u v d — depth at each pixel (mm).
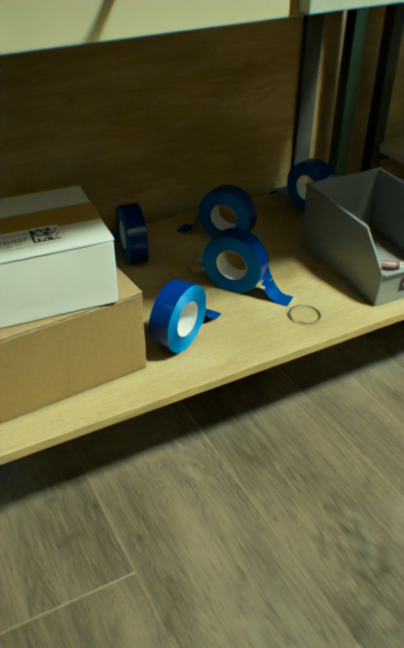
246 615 802
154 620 798
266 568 853
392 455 1006
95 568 855
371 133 1376
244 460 1000
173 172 1261
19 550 877
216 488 958
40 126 1093
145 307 1032
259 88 1250
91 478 974
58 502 940
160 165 1240
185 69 1159
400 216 1141
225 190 1136
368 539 887
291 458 1003
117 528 904
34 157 1117
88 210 821
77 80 1080
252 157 1329
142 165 1222
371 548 876
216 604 814
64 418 837
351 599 818
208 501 939
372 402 1100
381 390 1123
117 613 805
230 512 924
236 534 895
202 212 1175
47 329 788
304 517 916
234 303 1039
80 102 1103
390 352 1205
